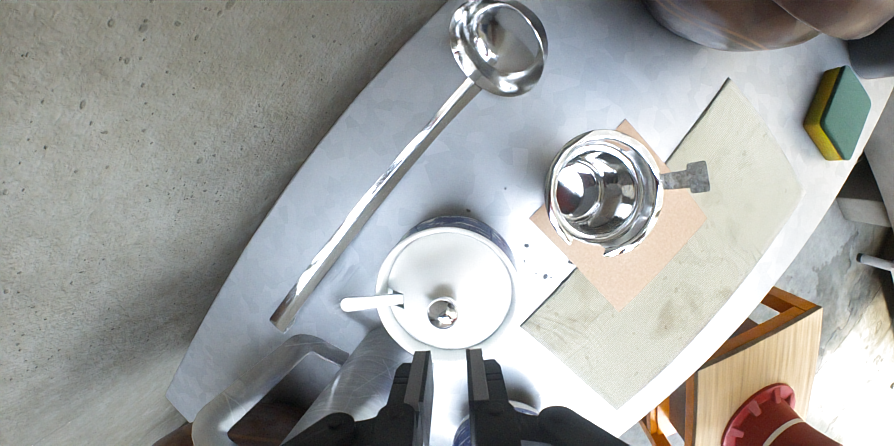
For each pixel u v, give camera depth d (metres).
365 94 0.281
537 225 0.282
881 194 0.506
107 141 0.137
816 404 0.843
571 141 0.188
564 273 0.289
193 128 0.200
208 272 0.384
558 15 0.252
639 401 0.302
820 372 0.822
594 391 0.301
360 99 0.282
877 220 0.578
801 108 0.231
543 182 0.278
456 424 0.326
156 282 0.283
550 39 0.257
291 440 0.079
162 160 0.192
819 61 0.217
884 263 0.612
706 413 0.487
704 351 0.286
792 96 0.231
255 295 0.326
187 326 0.431
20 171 0.092
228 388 0.173
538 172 0.277
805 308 0.454
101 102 0.118
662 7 0.192
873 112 0.212
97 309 0.211
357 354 0.260
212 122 0.214
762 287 0.268
